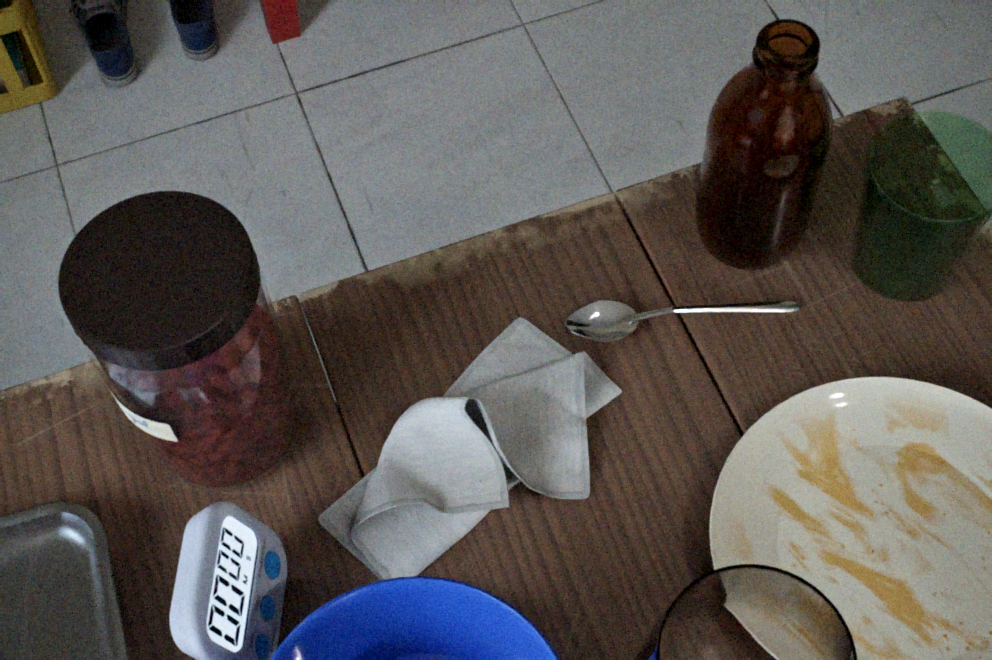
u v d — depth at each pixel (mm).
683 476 728
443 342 776
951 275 788
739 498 703
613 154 1782
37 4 1958
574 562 705
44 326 1674
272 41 1899
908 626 673
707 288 789
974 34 1868
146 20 1934
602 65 1862
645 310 782
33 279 1711
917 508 705
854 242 802
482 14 1918
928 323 772
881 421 727
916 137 840
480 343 775
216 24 1926
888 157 833
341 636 632
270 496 730
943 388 727
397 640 651
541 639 600
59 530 716
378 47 1893
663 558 704
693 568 701
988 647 665
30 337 1666
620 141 1793
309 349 776
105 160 1805
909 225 807
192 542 647
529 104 1831
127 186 1782
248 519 678
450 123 1818
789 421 724
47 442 751
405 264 804
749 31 1885
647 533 712
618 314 777
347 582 703
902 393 729
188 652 634
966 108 1802
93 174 1794
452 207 1746
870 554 693
